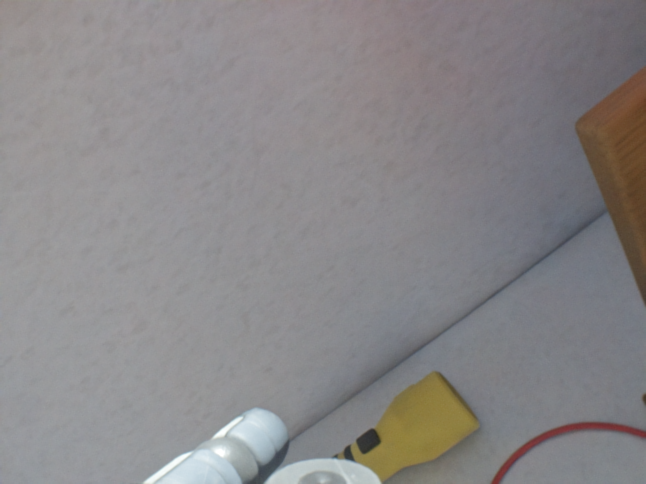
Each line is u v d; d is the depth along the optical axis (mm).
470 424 301
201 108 286
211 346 366
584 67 313
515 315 361
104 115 279
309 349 383
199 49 271
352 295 366
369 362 400
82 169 291
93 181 295
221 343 366
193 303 346
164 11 260
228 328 361
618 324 305
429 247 358
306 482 71
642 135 129
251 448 121
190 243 325
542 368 320
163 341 357
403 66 294
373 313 377
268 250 337
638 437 256
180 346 361
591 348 306
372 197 331
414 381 382
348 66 289
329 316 371
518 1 287
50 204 297
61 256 314
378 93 299
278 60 281
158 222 314
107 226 310
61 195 296
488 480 294
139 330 349
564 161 344
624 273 325
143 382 371
